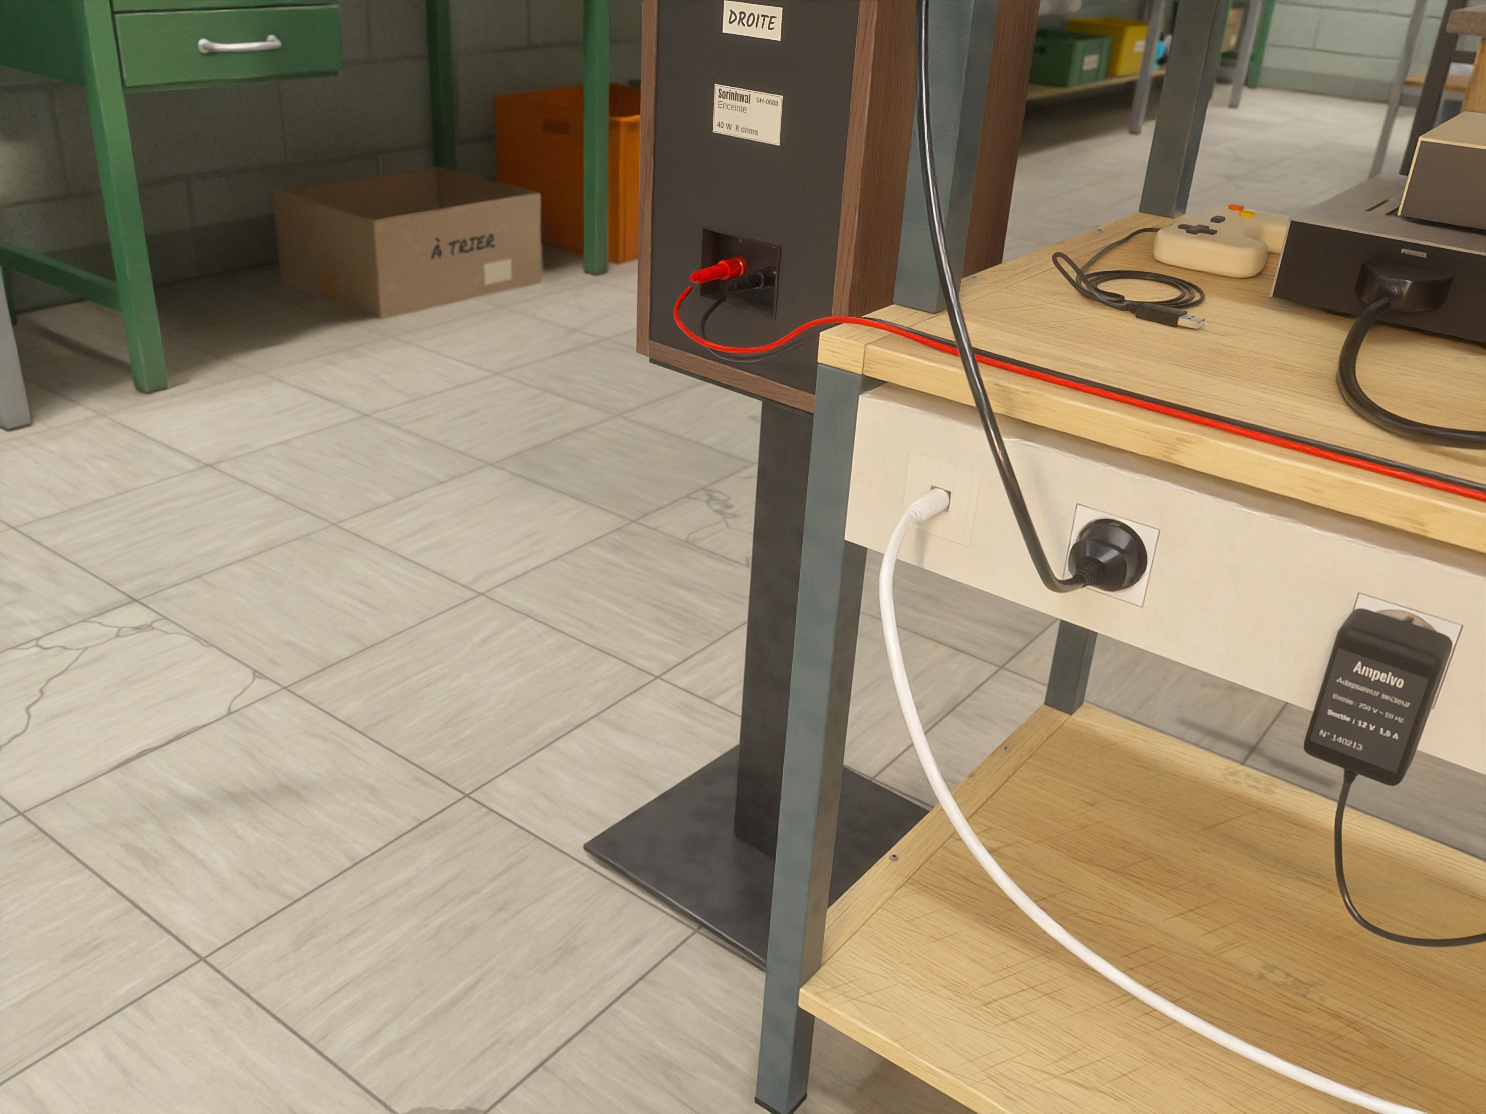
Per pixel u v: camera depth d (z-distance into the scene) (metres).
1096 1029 0.927
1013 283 0.857
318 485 1.980
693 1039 1.077
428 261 2.749
